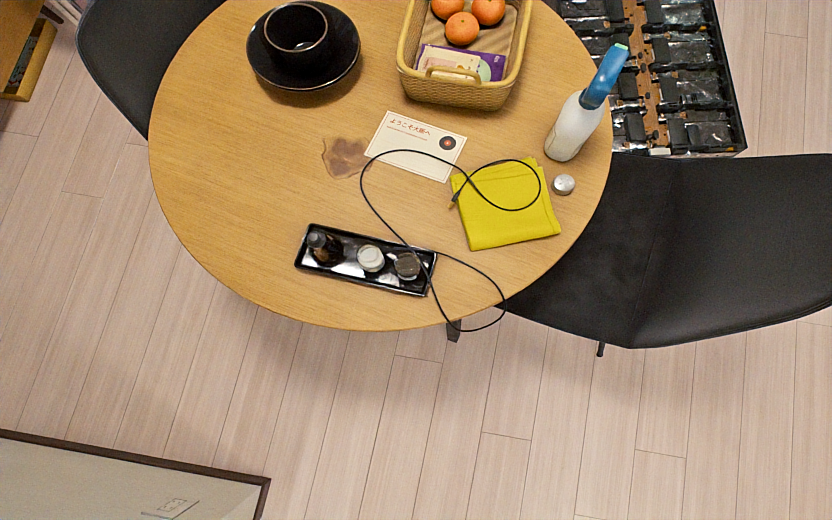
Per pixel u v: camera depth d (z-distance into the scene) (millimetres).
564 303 1000
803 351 1436
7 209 1543
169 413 1399
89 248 1512
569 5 1550
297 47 829
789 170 783
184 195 792
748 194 870
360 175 800
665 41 1505
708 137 1444
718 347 1439
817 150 1583
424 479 1358
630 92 1465
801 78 1643
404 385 1416
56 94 1635
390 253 765
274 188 795
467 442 1380
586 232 1055
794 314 667
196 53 853
